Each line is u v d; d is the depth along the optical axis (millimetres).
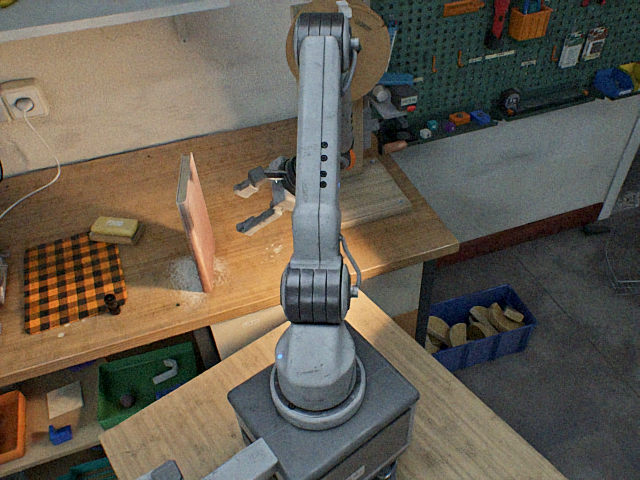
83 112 1426
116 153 1531
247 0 1385
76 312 1093
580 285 2290
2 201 1371
